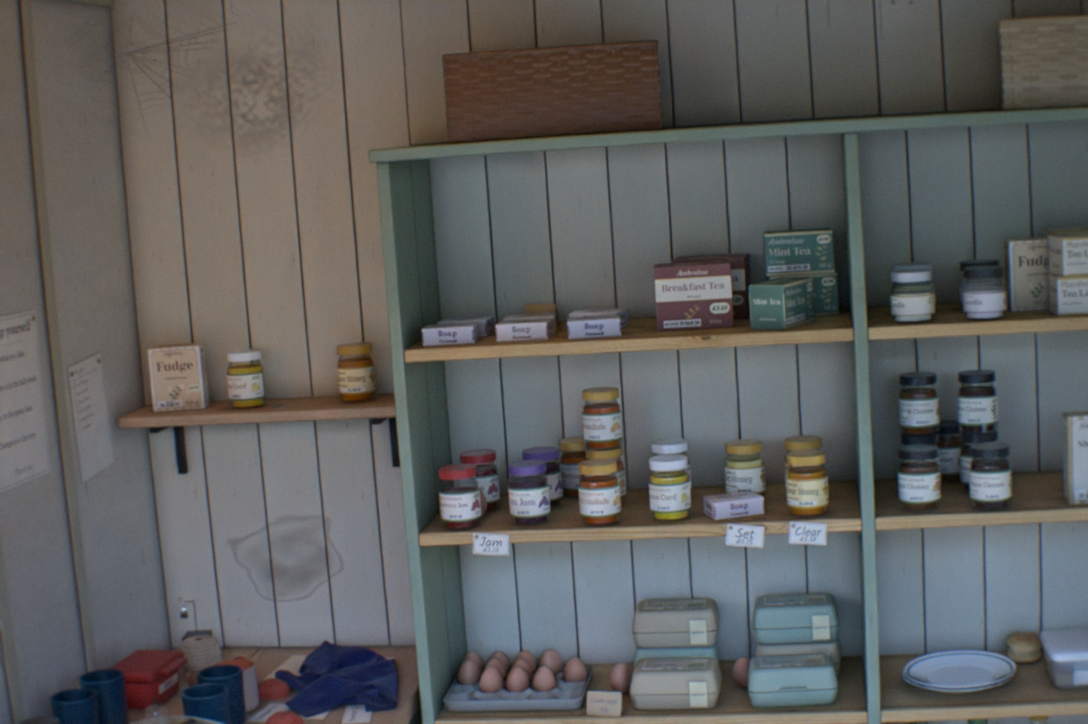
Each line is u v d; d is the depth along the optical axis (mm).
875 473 3153
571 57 2848
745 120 3102
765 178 3108
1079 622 3137
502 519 3037
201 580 3375
